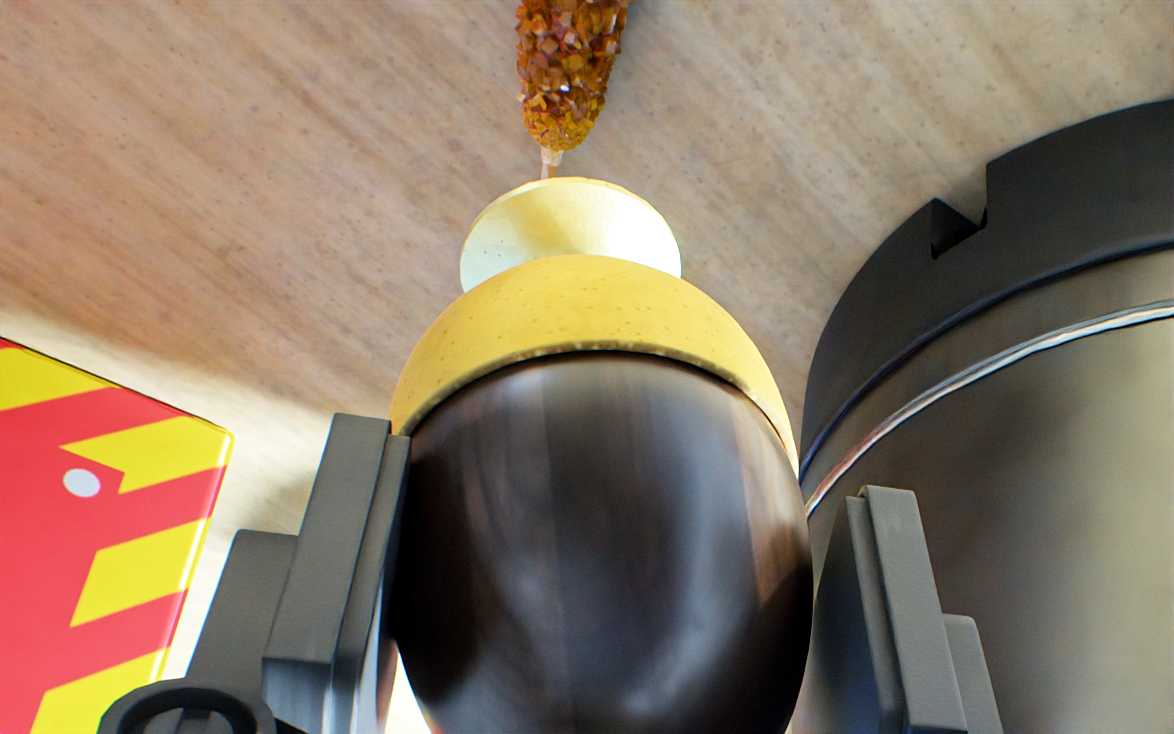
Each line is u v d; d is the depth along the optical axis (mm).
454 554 156
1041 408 348
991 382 360
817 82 396
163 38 394
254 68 399
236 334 465
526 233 194
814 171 416
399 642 164
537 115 385
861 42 388
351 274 447
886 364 392
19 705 420
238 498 520
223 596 147
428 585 157
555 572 151
